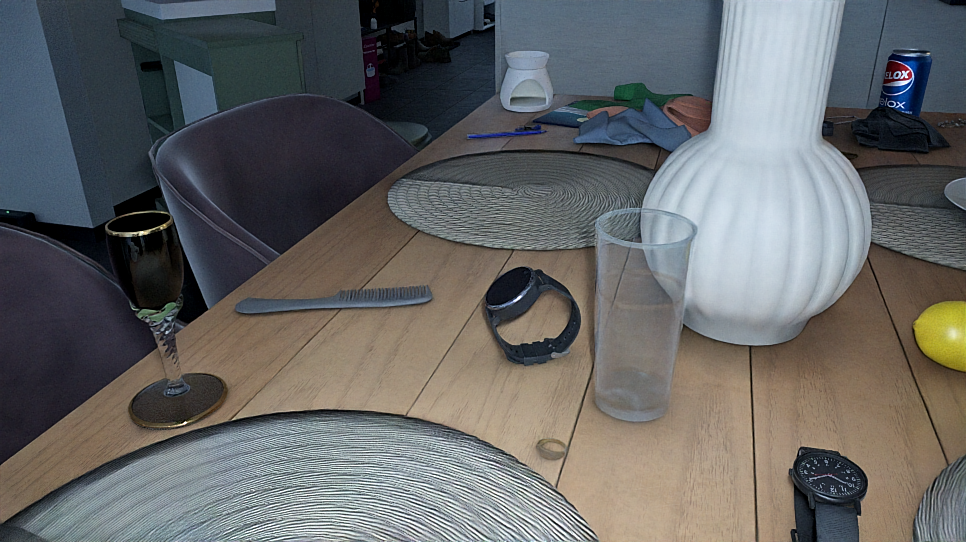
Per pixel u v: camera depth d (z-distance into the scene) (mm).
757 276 552
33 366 875
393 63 6137
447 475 475
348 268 770
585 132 1200
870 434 511
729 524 437
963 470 471
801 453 422
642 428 521
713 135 587
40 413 888
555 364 598
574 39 2531
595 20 2486
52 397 890
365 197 968
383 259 789
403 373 589
